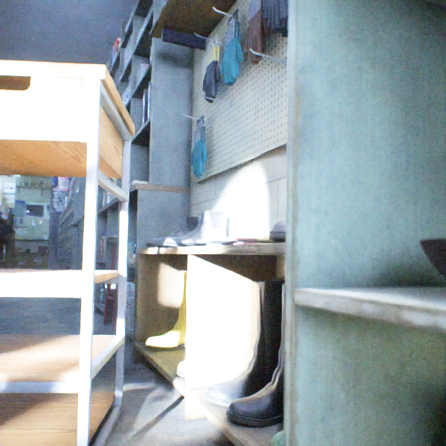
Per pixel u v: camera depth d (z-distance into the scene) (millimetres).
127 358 2250
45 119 1034
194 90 2504
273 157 1624
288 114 495
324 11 503
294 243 475
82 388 1011
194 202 2431
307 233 482
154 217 2414
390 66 540
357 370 502
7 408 1314
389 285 525
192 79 2536
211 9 2016
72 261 5650
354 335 502
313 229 486
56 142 1056
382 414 513
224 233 1889
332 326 490
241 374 1340
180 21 2124
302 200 481
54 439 1102
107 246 3401
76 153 1168
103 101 1140
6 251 6907
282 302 1243
